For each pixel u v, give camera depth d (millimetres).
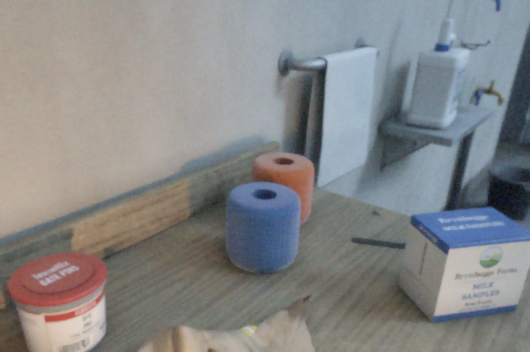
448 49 1516
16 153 643
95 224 728
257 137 1076
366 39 1374
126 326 626
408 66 1695
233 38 921
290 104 1148
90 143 729
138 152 809
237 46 937
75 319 548
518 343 634
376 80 1510
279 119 1128
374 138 1632
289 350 594
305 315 637
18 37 605
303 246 829
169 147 864
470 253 625
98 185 763
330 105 1139
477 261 634
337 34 1235
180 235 844
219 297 689
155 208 821
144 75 775
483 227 661
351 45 1312
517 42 3048
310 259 792
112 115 747
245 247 727
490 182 2969
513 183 2828
